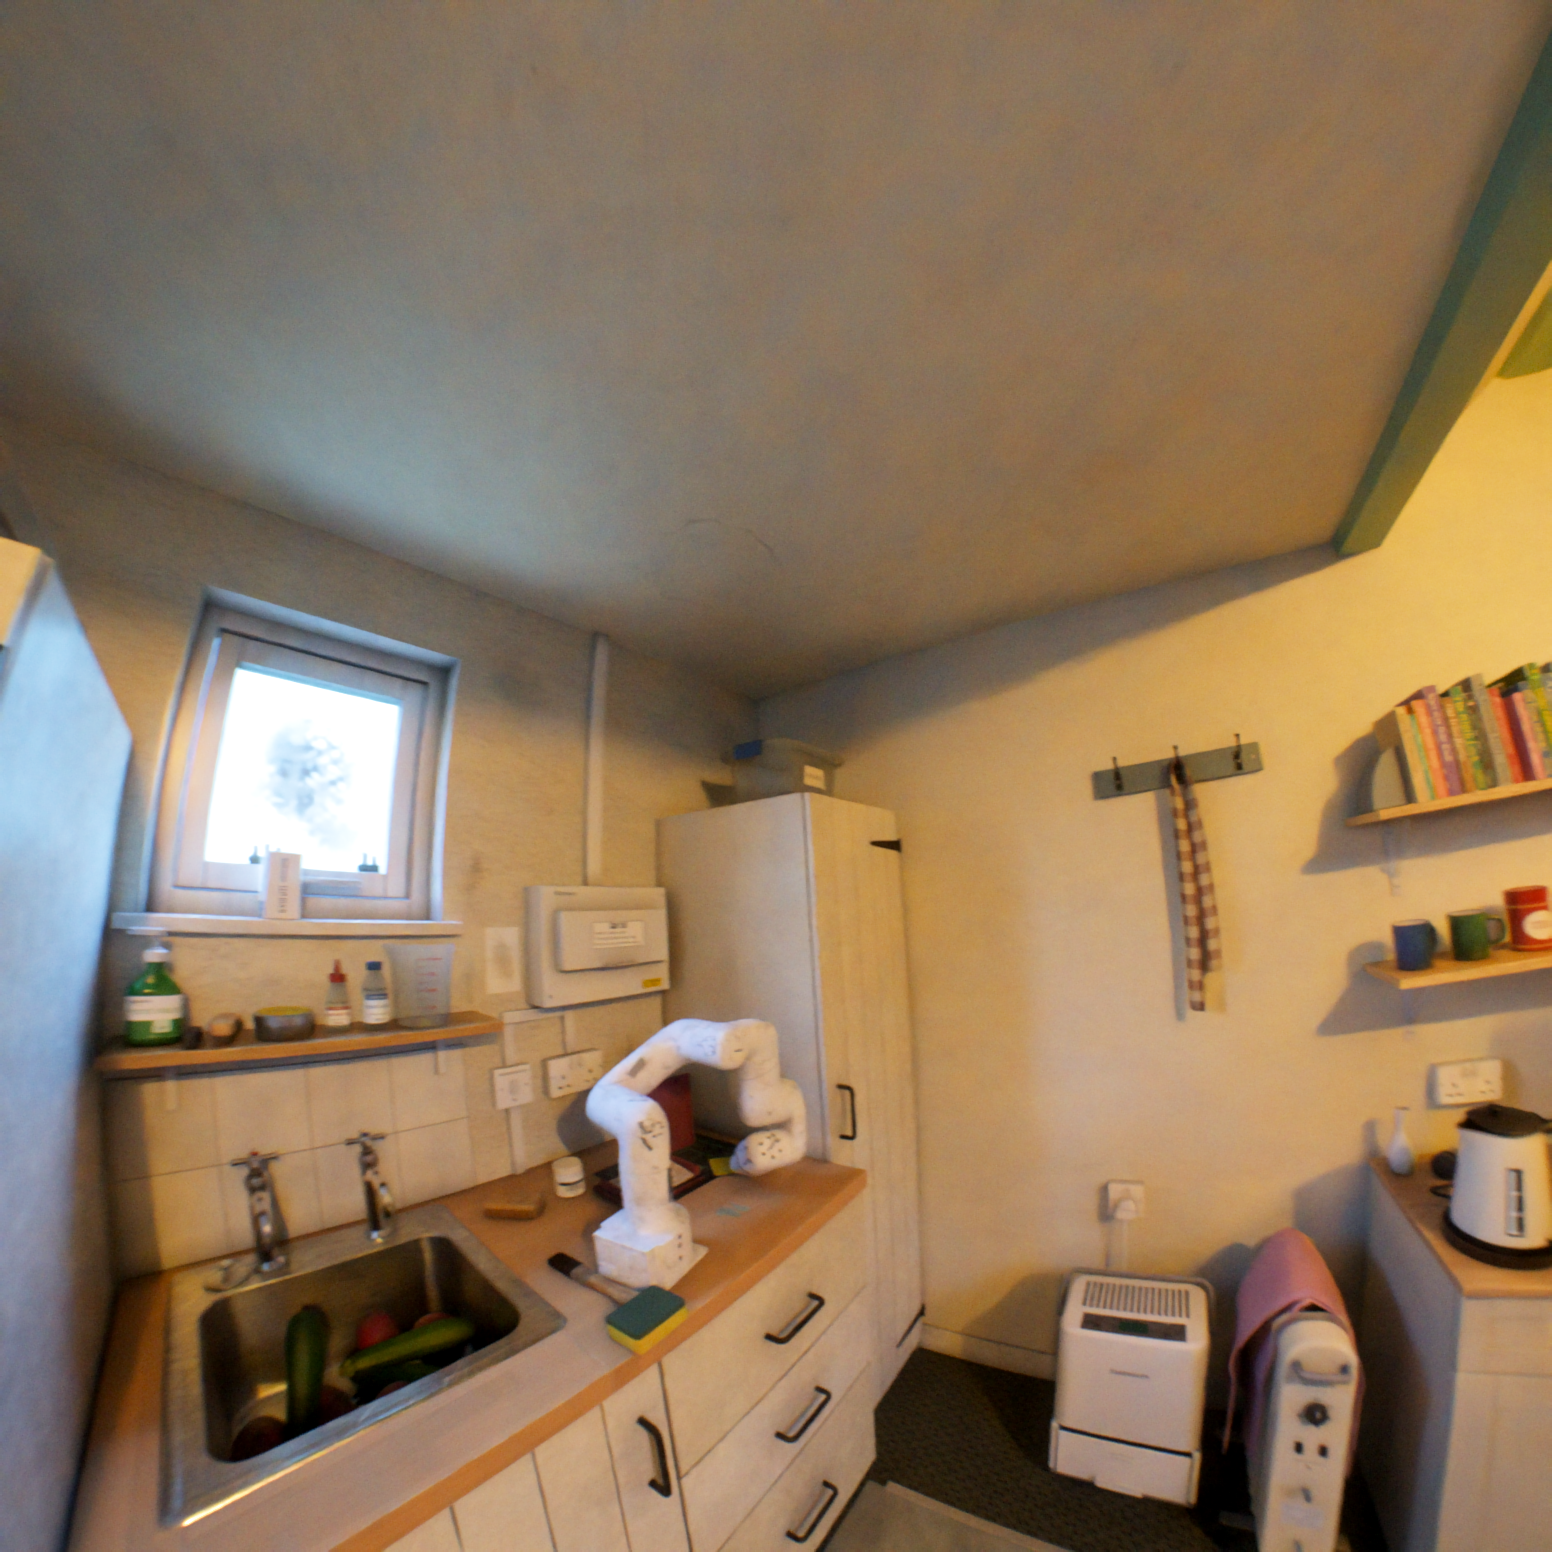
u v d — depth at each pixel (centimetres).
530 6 22.9
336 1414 36.0
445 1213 72.8
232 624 72.1
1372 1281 64.7
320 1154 63.9
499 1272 59.7
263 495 69.0
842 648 161.2
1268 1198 86.9
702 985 130.3
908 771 160.6
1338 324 49.1
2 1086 18.5
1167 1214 98.8
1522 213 25.6
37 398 36.3
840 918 123.3
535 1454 34.6
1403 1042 78.2
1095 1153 112.4
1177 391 67.2
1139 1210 100.2
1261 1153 90.6
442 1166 80.7
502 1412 35.7
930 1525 64.9
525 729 118.8
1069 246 47.6
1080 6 23.9
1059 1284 108.0
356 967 78.7
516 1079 97.4
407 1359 47.5
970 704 152.6
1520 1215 39.0
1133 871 121.2
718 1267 66.7
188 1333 32.3
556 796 123.3
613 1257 62.4
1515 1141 42.9
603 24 25.3
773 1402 62.8
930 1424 92.4
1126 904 120.9
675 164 38.8
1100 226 44.4
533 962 106.0
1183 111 30.5
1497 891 71.4
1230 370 61.4
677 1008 134.1
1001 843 141.6
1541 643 69.2
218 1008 57.9
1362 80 23.0
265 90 22.0
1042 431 79.0
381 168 31.8
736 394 71.3
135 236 27.3
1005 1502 67.6
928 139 37.2
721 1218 81.1
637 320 57.1
